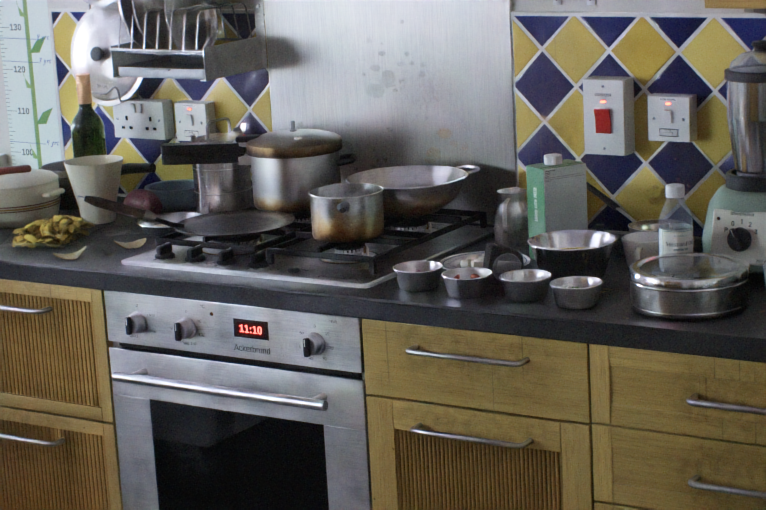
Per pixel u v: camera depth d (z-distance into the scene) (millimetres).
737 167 3367
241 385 3572
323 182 3880
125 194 4417
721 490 3034
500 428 3282
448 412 3333
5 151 4605
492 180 3878
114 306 3701
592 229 3780
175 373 3654
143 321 3658
